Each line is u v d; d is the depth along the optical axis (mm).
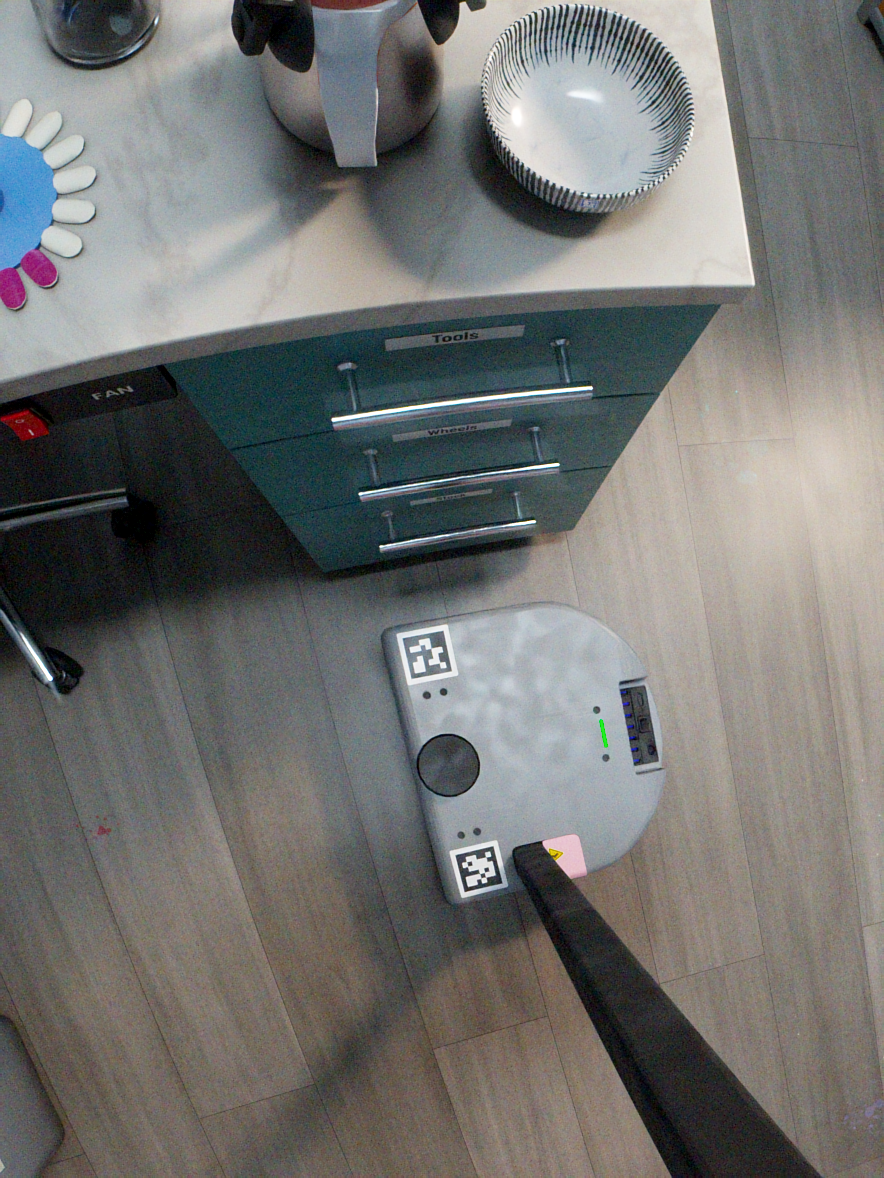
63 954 963
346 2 219
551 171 346
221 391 390
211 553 901
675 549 1125
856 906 1412
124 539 853
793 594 1210
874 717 1321
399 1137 1225
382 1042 1174
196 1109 1091
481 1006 1217
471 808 984
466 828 989
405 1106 1215
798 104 967
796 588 1208
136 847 967
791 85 954
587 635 974
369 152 285
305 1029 1124
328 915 1094
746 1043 1409
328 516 688
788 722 1269
